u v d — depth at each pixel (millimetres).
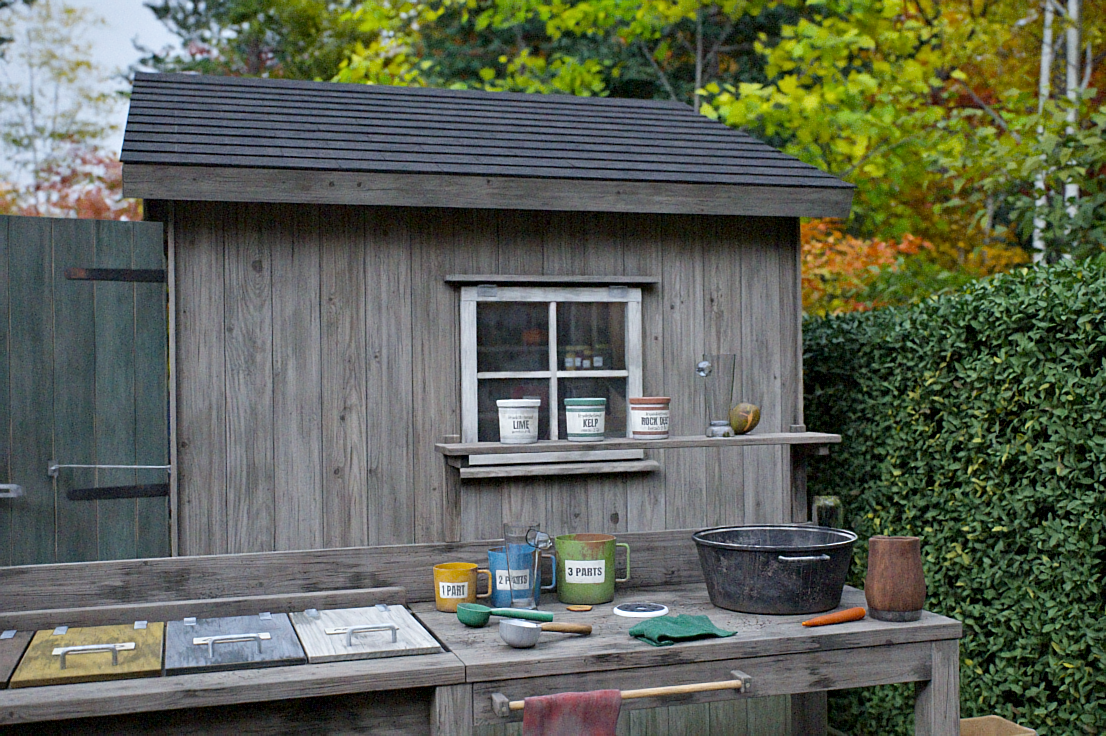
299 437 3625
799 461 3233
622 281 3883
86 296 3984
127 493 4042
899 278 7602
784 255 4105
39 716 2085
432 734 2337
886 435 4301
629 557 2930
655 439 2996
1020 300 3584
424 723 2377
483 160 3799
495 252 3808
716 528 3014
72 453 3957
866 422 4598
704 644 2453
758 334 4073
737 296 4052
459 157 3814
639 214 3951
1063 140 5844
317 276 3644
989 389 3709
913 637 2596
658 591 3035
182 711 2244
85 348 3981
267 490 3596
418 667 2290
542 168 3787
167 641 2464
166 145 3558
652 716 3950
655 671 2426
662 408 3000
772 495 4084
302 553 2847
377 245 3697
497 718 2329
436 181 3584
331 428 3653
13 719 2073
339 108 4401
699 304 4012
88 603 2708
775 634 2532
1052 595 3580
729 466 4039
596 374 3886
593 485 3898
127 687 2172
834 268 9439
